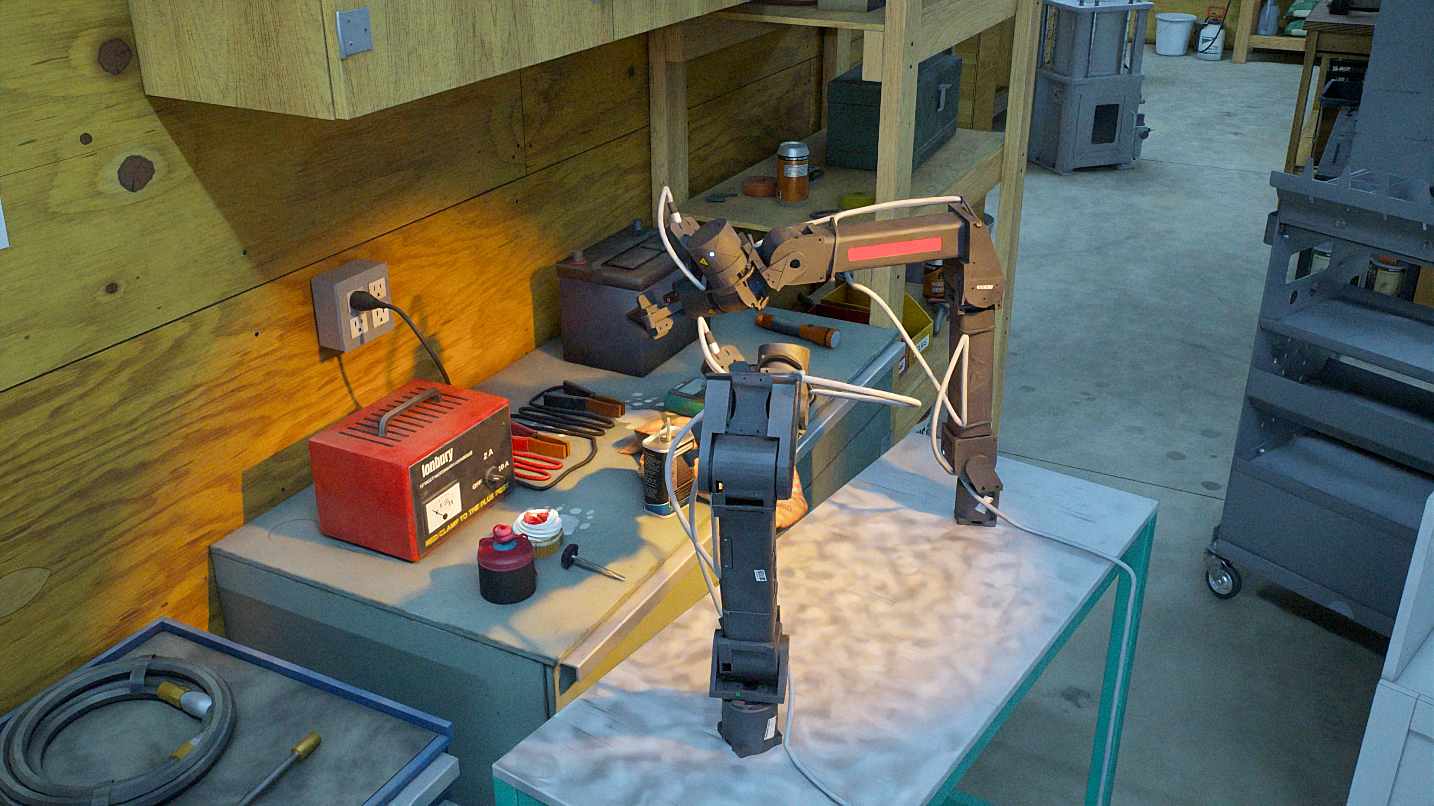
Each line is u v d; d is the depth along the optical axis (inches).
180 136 62.89
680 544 70.01
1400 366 106.95
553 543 68.19
